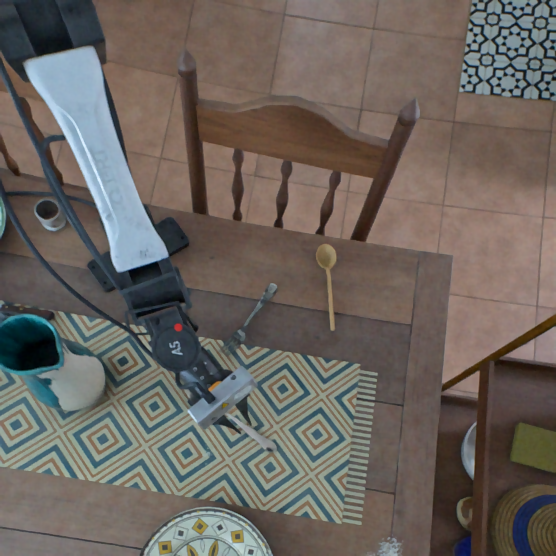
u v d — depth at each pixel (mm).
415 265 824
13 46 372
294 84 1832
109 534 696
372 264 822
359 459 734
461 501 1248
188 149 812
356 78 1847
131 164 1725
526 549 897
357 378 767
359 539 706
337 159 770
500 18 1922
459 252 1682
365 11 1918
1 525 694
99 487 712
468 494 1270
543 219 1722
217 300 796
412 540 708
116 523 700
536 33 1908
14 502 703
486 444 965
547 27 1914
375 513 716
